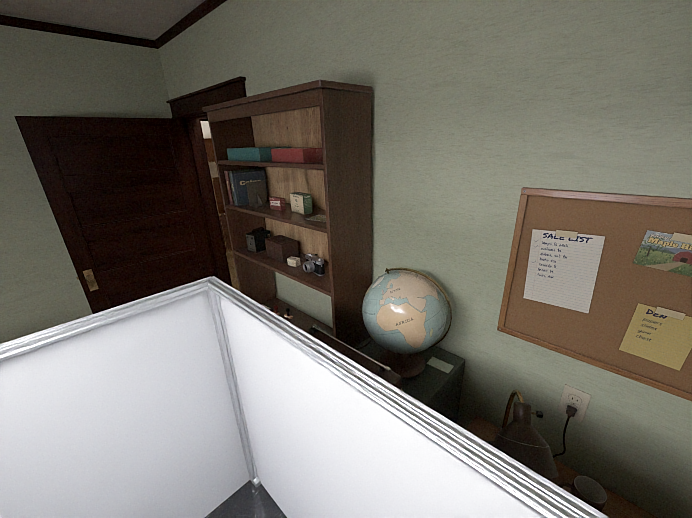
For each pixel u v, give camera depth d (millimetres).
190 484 874
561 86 791
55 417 610
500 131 918
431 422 361
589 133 780
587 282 865
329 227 1173
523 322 1025
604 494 882
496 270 1048
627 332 834
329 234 1184
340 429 538
